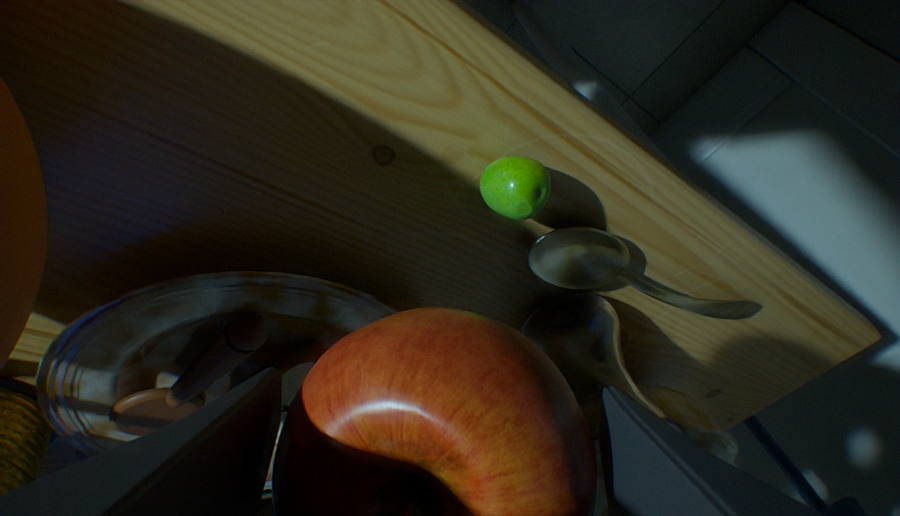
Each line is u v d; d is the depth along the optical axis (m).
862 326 0.419
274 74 0.194
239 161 0.215
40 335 0.256
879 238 0.817
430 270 0.279
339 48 0.193
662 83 1.112
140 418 0.288
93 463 0.070
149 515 0.067
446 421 0.088
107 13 0.171
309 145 0.216
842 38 0.940
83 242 0.226
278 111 0.204
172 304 0.238
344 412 0.093
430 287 0.288
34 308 0.244
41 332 0.254
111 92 0.187
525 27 0.882
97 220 0.220
